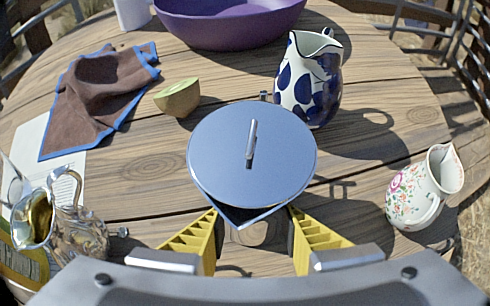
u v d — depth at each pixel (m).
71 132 0.278
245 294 0.059
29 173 0.239
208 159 0.140
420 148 0.265
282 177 0.133
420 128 0.284
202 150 0.144
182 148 0.267
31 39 0.737
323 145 0.269
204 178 0.133
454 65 1.488
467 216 0.776
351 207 0.227
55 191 0.228
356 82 0.333
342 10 0.479
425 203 0.156
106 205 0.225
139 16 0.419
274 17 0.304
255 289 0.062
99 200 0.228
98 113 0.281
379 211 0.222
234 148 0.143
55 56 0.417
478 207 0.790
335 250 0.083
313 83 0.208
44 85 0.354
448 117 1.013
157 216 0.227
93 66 0.300
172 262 0.076
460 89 1.160
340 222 0.218
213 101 0.307
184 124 0.287
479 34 0.984
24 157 0.255
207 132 0.151
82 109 0.285
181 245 0.097
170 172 0.250
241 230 0.176
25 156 0.256
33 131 0.284
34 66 0.410
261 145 0.144
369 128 0.283
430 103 0.314
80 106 0.289
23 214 0.115
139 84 0.315
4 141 0.273
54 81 0.357
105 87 0.292
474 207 0.795
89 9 1.866
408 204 0.169
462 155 0.872
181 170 0.252
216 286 0.063
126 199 0.230
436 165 0.175
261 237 0.189
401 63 0.369
